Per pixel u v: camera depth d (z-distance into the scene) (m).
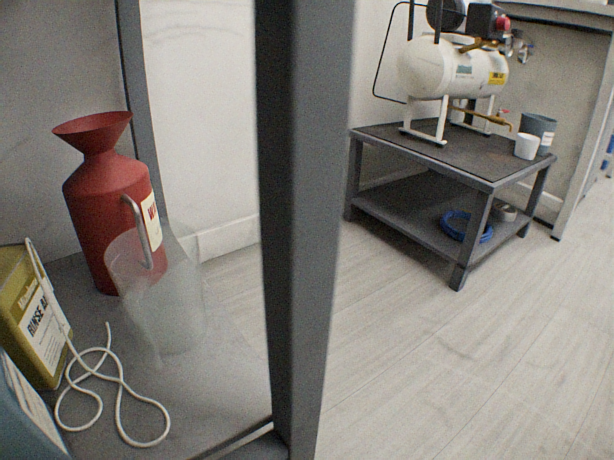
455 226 0.926
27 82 0.488
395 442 0.494
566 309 0.743
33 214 0.596
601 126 0.794
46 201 0.603
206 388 0.387
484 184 0.657
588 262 0.920
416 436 0.501
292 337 0.238
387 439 0.500
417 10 0.950
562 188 1.021
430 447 0.482
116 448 0.308
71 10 0.476
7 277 0.295
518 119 1.084
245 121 0.806
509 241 1.022
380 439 0.500
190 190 0.803
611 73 0.716
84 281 0.543
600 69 0.787
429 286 0.834
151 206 0.506
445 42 0.706
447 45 0.702
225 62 0.705
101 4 0.502
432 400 0.559
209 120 0.750
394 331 0.707
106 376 0.380
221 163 0.820
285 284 0.215
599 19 0.687
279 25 0.140
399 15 0.919
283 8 0.134
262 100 0.172
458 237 0.860
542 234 1.065
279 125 0.166
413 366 0.627
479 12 0.606
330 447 0.490
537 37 0.916
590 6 0.679
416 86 0.759
